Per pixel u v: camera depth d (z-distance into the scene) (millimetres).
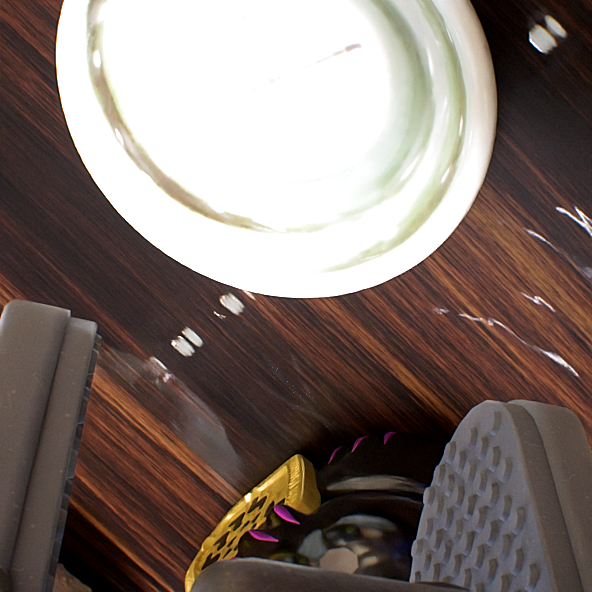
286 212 262
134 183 261
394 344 284
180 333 304
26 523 99
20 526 99
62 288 310
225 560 65
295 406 304
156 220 261
